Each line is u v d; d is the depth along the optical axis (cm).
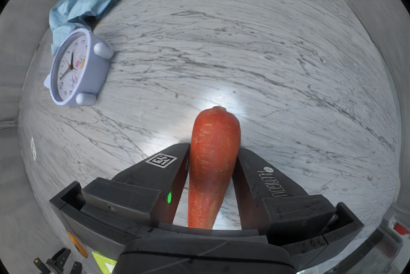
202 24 11.6
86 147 15.5
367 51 8.0
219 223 13.9
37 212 25.5
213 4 11.0
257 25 10.8
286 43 10.6
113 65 13.4
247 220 5.7
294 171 12.1
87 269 27.8
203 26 11.6
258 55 11.3
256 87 11.8
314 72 10.6
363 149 10.2
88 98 12.0
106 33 13.1
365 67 8.7
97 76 12.2
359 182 10.7
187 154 10.6
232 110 12.3
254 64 11.5
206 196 9.7
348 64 9.4
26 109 21.0
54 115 16.6
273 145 12.2
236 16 11.0
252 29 11.0
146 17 12.2
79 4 8.2
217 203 10.1
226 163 9.1
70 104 11.5
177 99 12.9
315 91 10.8
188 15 11.6
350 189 11.1
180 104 12.9
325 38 9.6
